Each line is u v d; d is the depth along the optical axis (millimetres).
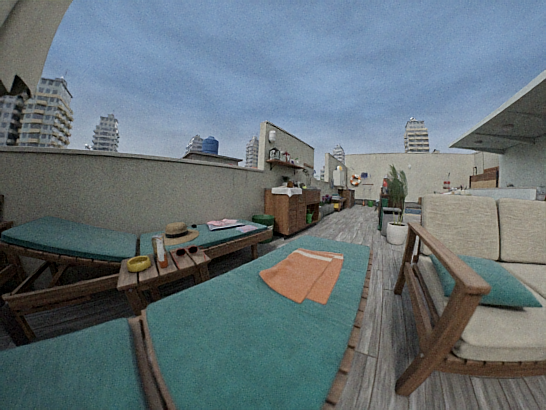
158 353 154
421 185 5621
